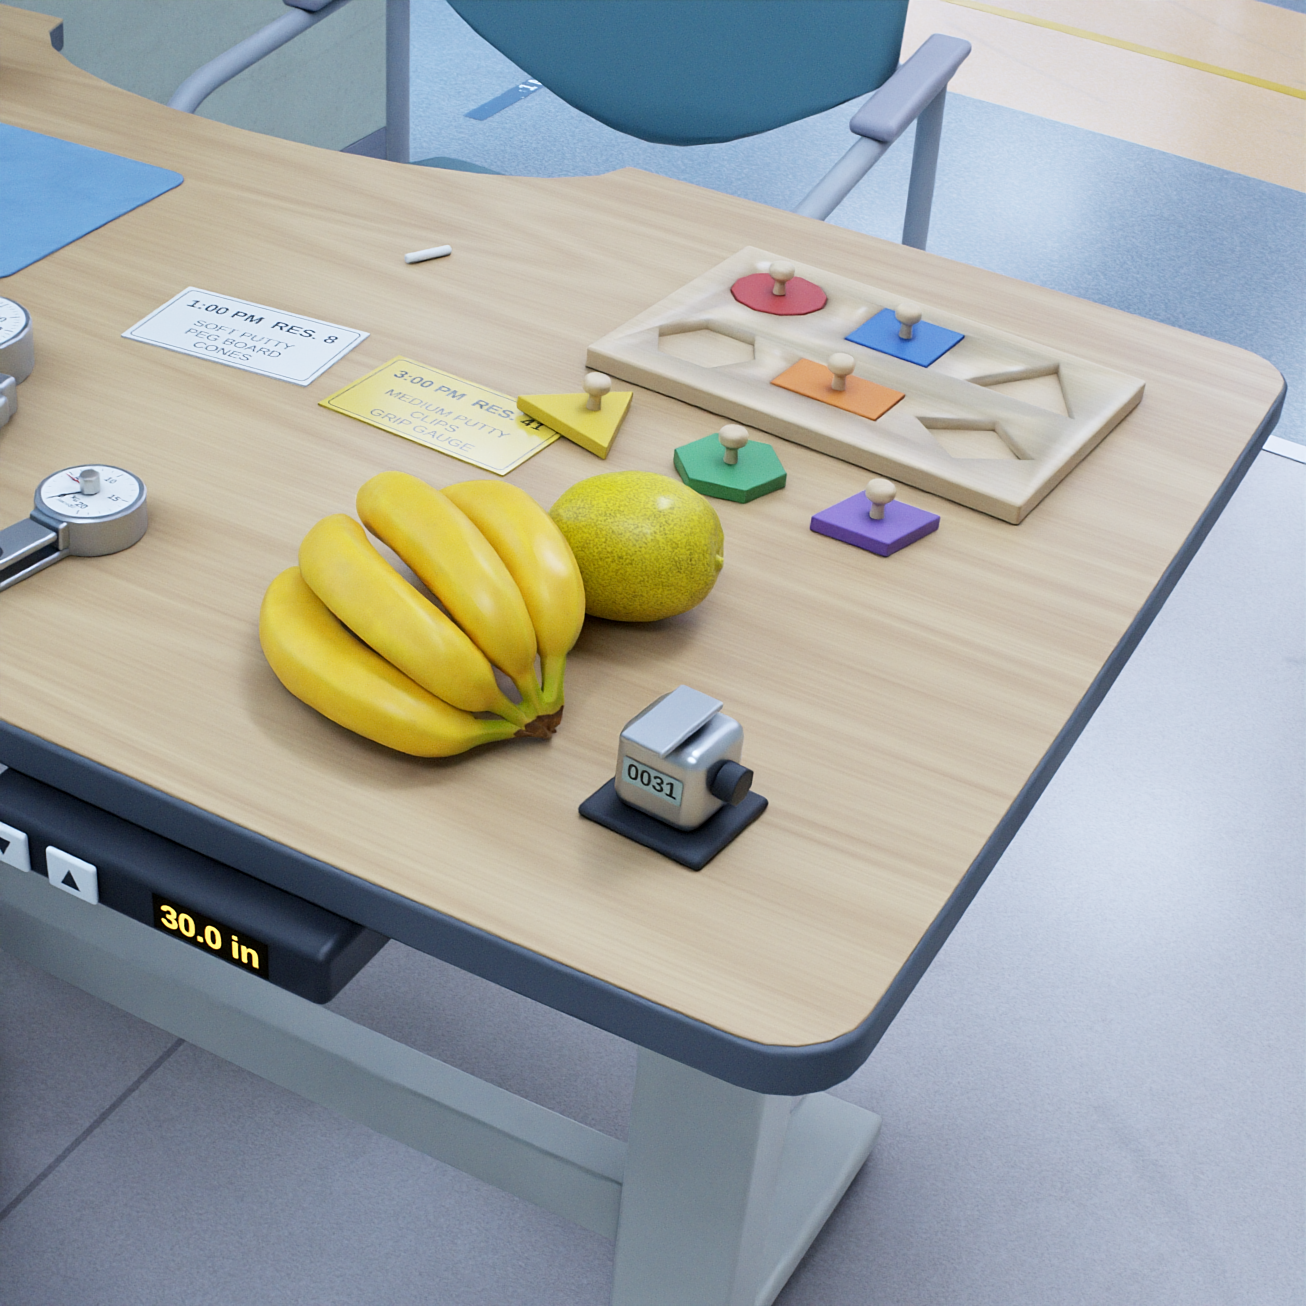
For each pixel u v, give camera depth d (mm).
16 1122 1830
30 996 1952
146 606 1121
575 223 1533
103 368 1315
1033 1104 1959
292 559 1167
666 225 1543
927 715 1105
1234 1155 1925
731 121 2232
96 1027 1931
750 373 1347
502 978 959
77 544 1147
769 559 1207
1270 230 3597
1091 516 1275
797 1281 1775
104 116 1627
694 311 1407
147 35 2762
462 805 1018
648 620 1134
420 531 1042
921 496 1276
